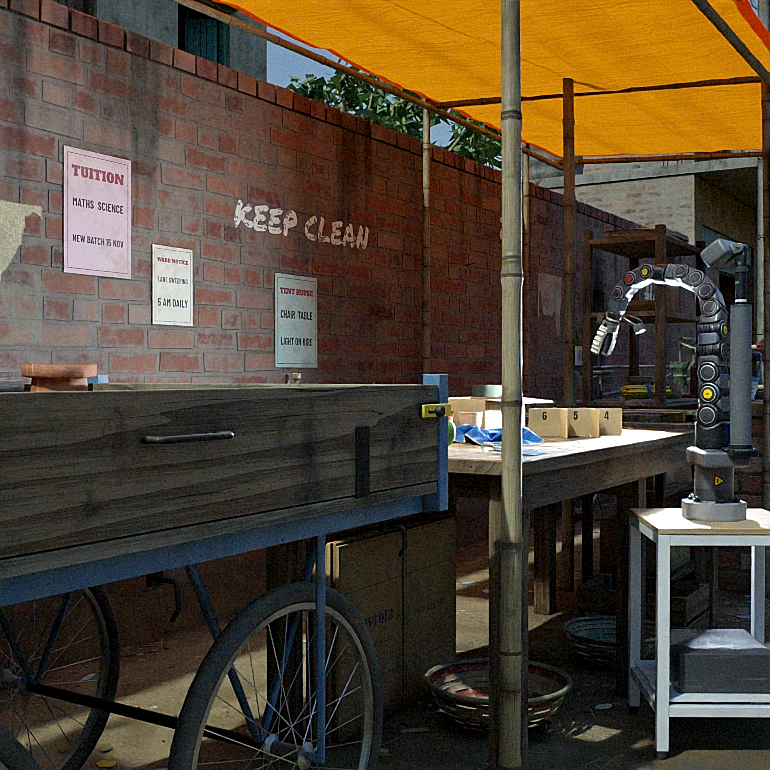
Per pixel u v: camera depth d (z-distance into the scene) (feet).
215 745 8.692
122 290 11.762
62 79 11.005
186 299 12.640
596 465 8.631
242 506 4.929
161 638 12.199
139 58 11.949
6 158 10.404
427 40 13.486
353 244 15.797
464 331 18.887
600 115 17.360
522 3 11.881
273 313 14.121
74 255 11.146
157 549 4.588
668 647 8.282
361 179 15.964
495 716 7.600
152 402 4.419
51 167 10.887
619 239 13.425
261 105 13.888
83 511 4.096
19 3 10.513
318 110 14.995
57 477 3.985
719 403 8.726
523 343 20.735
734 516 8.612
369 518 6.066
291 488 5.257
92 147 11.378
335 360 15.384
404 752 8.532
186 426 4.599
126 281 11.813
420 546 9.933
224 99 13.248
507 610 6.982
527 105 17.025
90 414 4.126
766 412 14.331
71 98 11.121
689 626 11.509
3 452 3.773
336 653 8.737
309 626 8.891
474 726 8.790
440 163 18.183
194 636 12.336
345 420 5.670
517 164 6.968
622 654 9.970
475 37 13.291
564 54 13.636
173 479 4.530
